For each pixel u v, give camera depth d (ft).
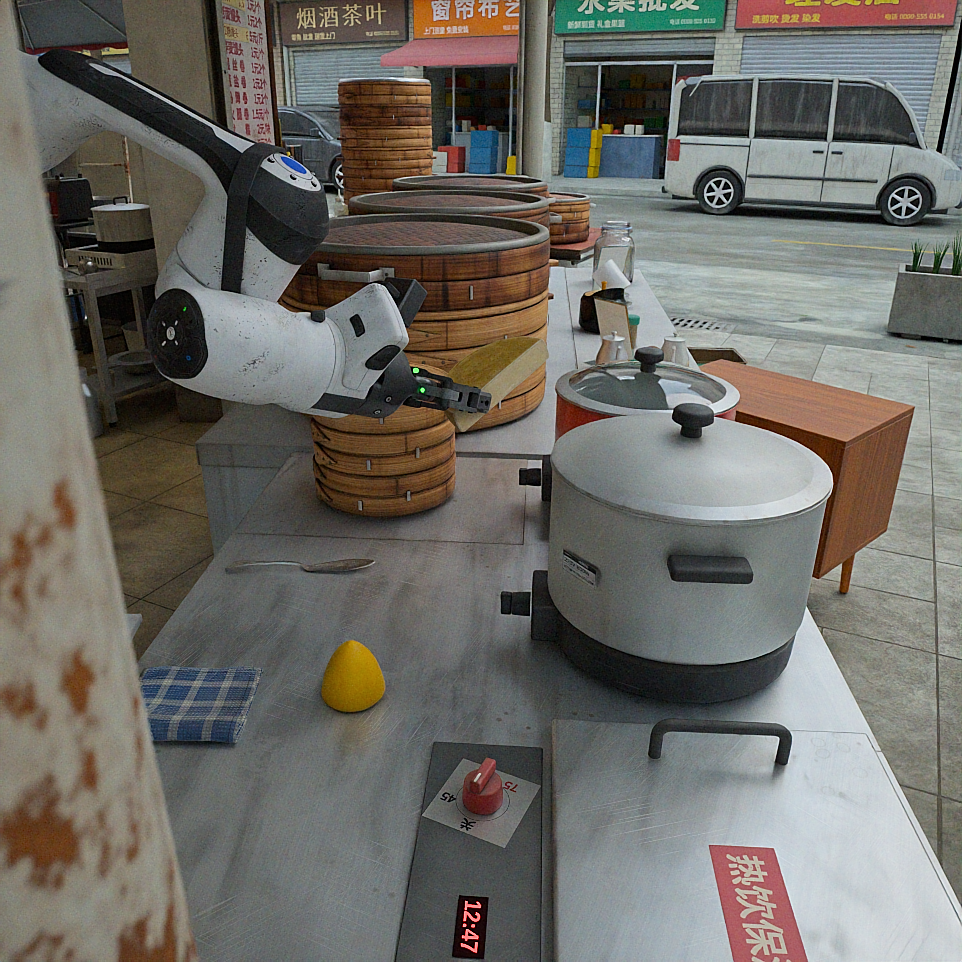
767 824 2.131
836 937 1.828
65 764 0.281
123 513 9.633
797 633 3.036
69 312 16.861
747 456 2.560
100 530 0.316
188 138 2.124
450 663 2.867
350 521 3.859
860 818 2.147
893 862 2.016
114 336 15.124
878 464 7.089
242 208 2.123
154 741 2.496
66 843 0.283
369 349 2.323
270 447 4.739
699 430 2.656
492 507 4.003
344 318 2.382
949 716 6.406
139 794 0.337
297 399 2.322
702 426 2.613
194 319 2.033
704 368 8.299
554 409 5.333
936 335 17.174
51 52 2.106
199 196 11.140
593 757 2.360
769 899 1.921
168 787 2.324
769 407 7.204
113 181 16.366
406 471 3.771
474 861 2.085
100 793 0.304
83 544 0.288
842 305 20.505
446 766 2.393
